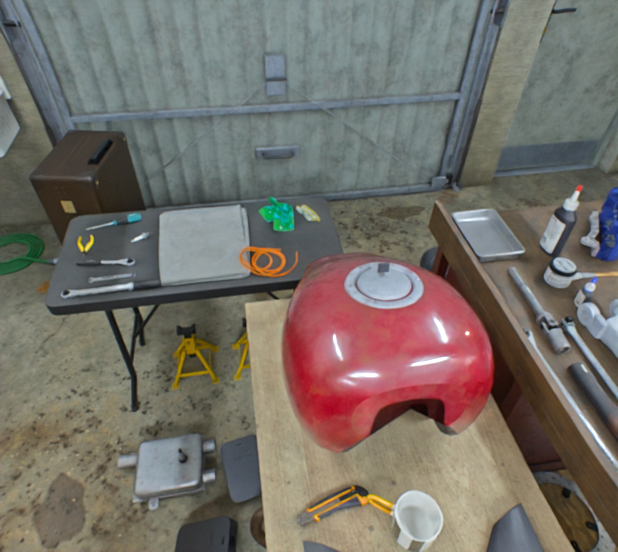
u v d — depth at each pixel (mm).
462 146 3074
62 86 2430
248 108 2627
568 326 1230
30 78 2376
